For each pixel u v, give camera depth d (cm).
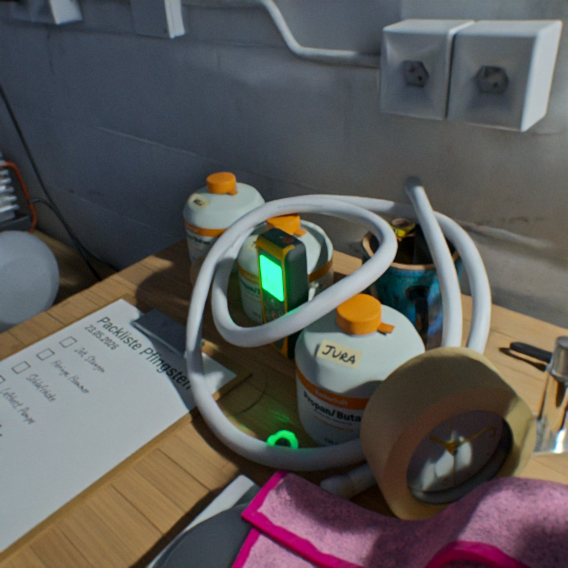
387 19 59.2
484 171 58.5
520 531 27.5
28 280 88.5
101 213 119.4
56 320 64.4
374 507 40.8
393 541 33.8
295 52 66.8
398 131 63.4
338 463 41.3
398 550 33.1
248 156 81.6
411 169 64.2
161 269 72.7
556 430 43.7
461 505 31.7
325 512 36.1
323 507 36.4
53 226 138.7
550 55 48.6
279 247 49.6
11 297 87.2
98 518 41.8
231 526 36.7
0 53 121.1
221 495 39.9
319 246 58.2
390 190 67.2
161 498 42.8
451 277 48.1
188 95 85.6
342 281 44.0
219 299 54.2
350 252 75.3
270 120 76.0
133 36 89.1
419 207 54.3
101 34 94.5
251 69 74.9
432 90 53.1
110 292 68.7
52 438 48.4
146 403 51.1
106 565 38.7
